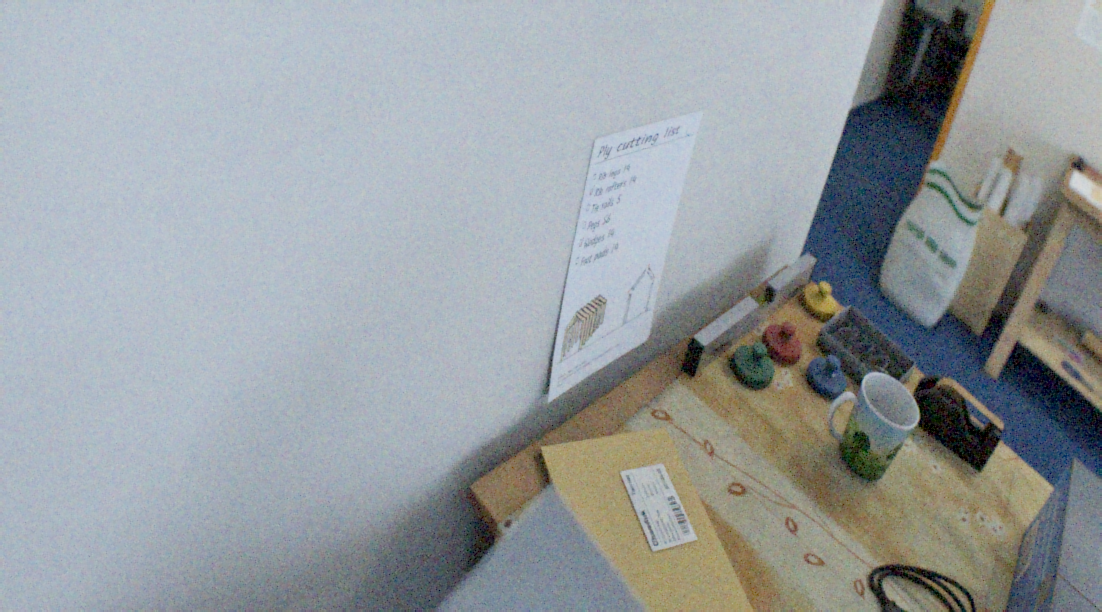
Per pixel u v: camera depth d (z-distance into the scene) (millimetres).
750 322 1046
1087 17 2322
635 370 1039
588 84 653
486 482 764
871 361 1043
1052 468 2175
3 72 288
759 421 925
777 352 1021
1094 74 2356
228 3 371
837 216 3256
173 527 511
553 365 833
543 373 840
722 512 797
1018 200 2508
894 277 2726
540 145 643
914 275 2647
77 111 329
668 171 838
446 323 660
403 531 771
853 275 2868
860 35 1135
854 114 4513
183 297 435
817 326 1122
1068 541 657
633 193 800
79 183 347
